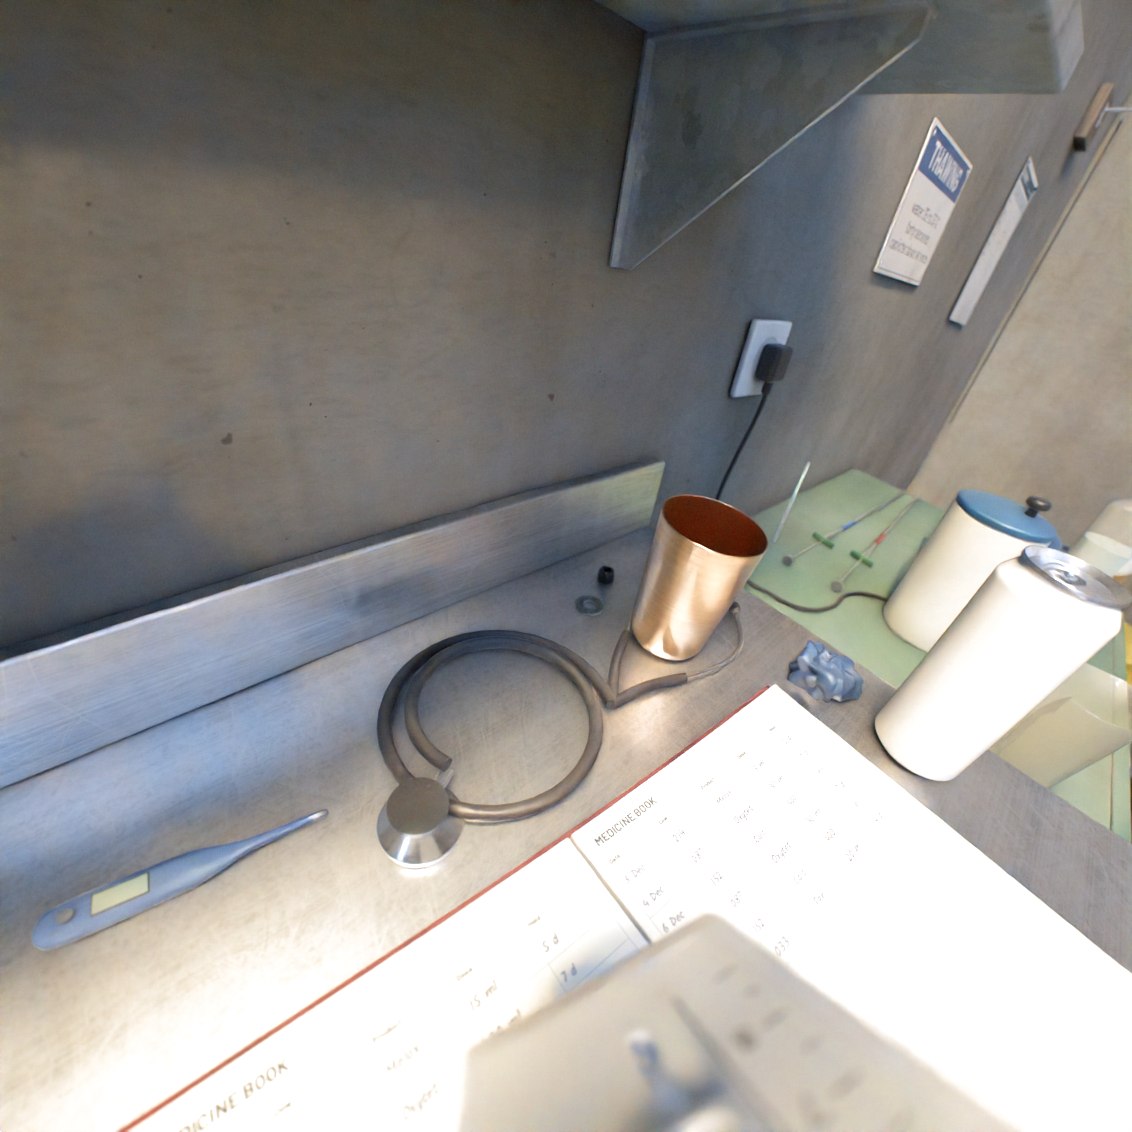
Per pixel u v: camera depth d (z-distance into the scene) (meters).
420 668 0.315
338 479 0.290
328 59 0.180
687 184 0.277
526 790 0.280
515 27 0.215
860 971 0.211
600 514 0.471
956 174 0.627
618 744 0.314
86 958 0.184
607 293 0.349
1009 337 1.436
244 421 0.236
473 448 0.347
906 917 0.233
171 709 0.274
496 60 0.219
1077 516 1.453
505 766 0.291
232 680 0.294
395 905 0.222
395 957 0.195
